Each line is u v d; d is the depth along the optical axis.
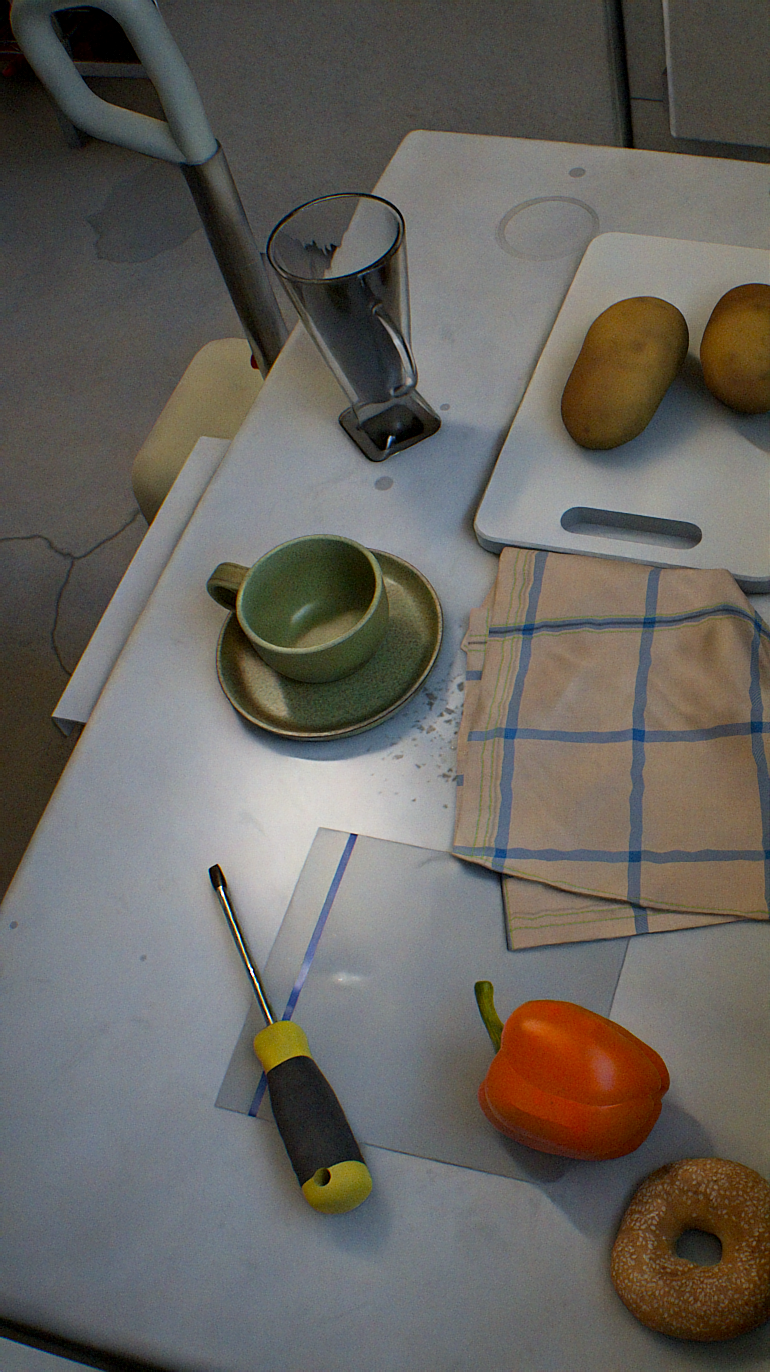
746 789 0.814
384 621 0.839
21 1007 0.754
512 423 0.977
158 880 0.796
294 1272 0.683
